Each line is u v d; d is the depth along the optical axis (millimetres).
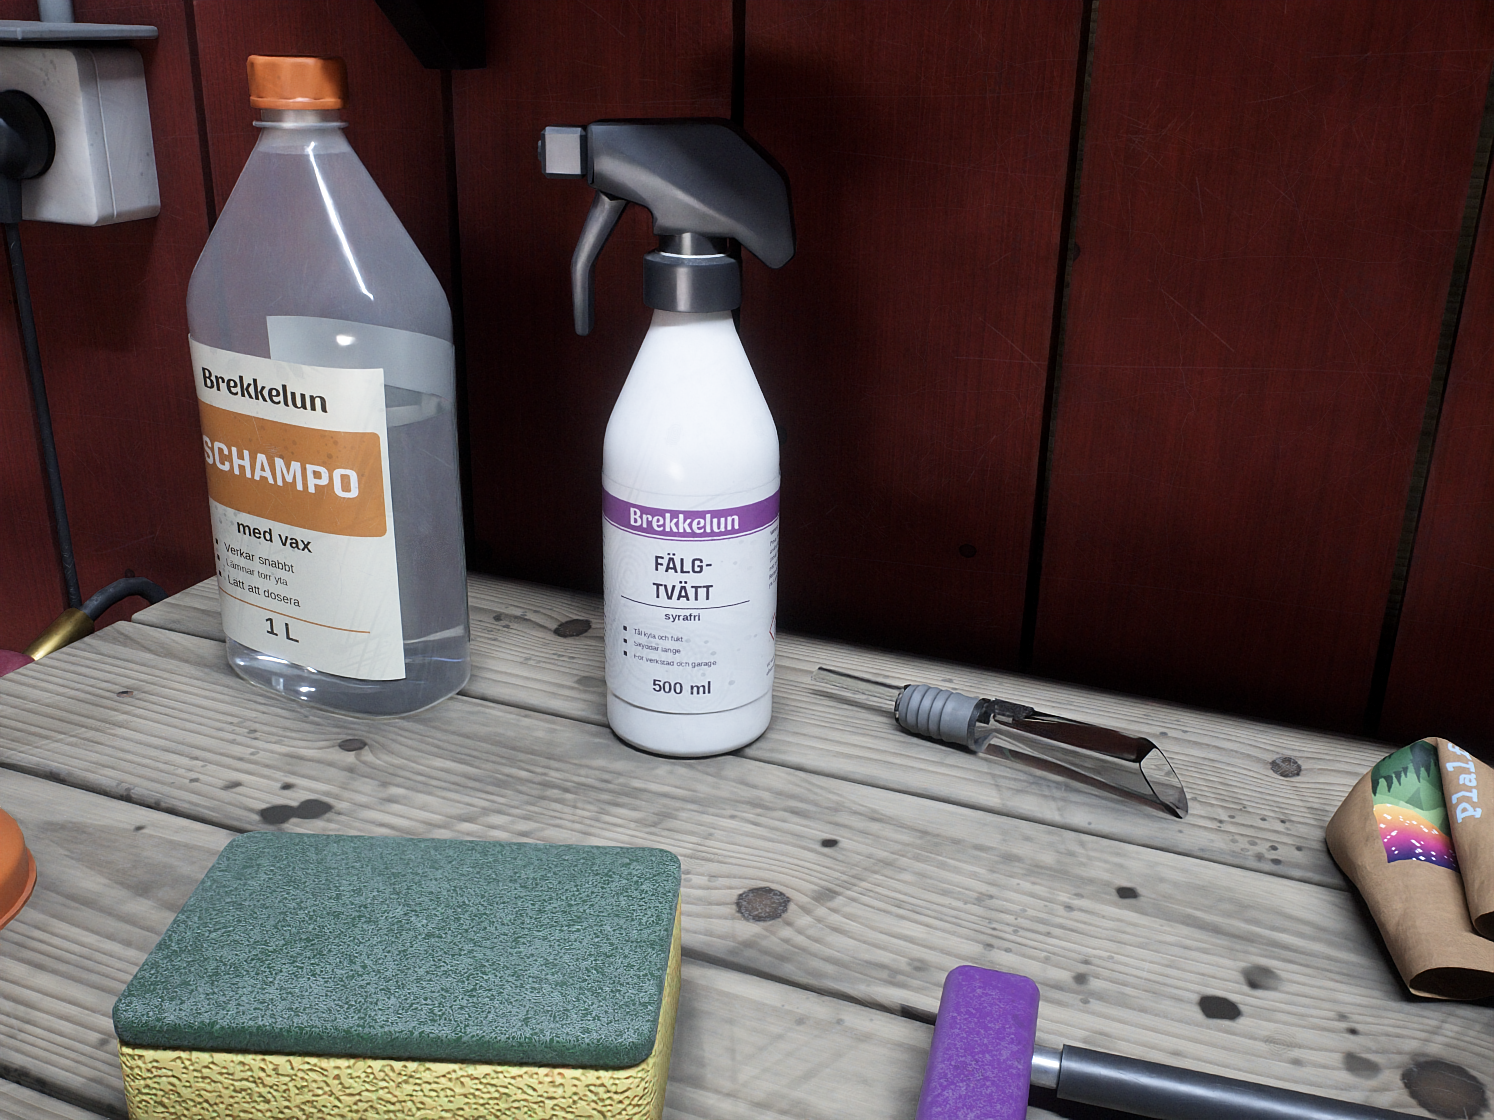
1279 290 558
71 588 783
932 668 636
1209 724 593
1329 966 444
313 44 684
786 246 500
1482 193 535
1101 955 446
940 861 493
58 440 833
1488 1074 401
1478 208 541
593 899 390
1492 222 523
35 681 602
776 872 484
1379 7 514
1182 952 449
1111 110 560
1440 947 422
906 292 614
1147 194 565
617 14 622
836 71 595
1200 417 585
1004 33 565
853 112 598
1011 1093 352
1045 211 581
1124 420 597
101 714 576
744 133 499
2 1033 401
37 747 550
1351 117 529
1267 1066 401
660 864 406
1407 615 580
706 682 540
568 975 359
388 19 602
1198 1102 365
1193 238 564
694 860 490
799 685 617
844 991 430
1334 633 593
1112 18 549
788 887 476
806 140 609
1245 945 453
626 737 559
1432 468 558
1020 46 564
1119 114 559
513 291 687
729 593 530
